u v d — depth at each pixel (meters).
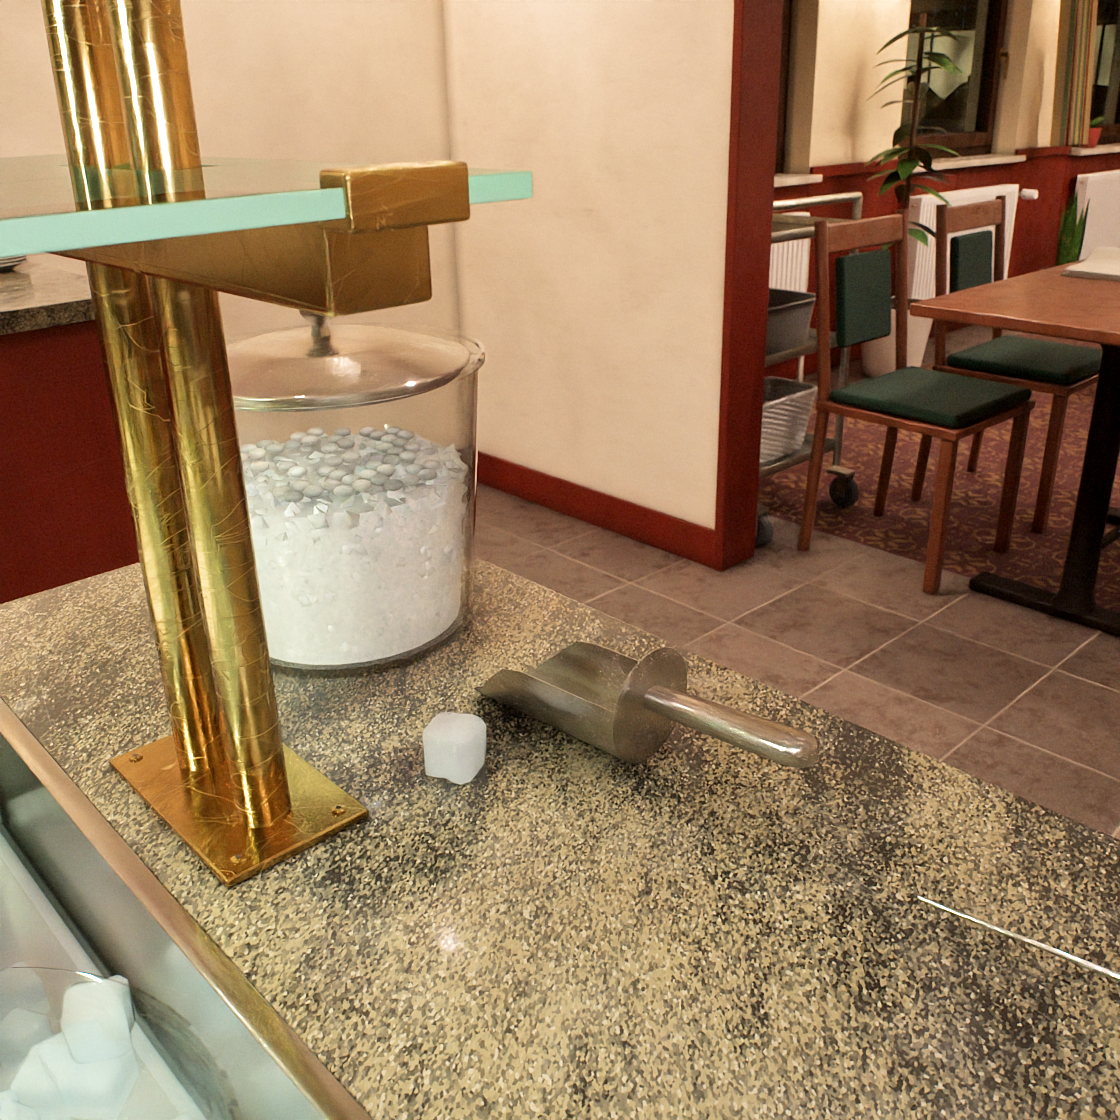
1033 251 6.154
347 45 2.940
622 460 3.100
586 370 3.103
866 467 3.694
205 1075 0.453
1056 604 2.610
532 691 0.538
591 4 2.703
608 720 0.507
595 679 0.584
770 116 2.536
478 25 3.023
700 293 2.715
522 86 2.965
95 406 2.073
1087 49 5.402
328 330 0.615
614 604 2.750
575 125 2.862
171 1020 0.469
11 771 0.580
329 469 0.628
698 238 2.669
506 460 3.496
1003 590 2.713
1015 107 5.607
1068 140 5.496
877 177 4.864
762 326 2.741
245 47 2.749
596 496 3.209
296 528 0.583
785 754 0.466
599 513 3.221
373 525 0.589
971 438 3.974
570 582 2.879
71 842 0.516
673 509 3.005
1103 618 2.549
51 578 2.107
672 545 3.031
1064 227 5.876
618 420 3.065
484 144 3.147
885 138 4.823
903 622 2.621
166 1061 0.488
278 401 0.546
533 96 2.945
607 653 0.579
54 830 0.539
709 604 2.738
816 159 4.518
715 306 2.692
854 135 4.656
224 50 2.715
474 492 3.545
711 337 2.730
